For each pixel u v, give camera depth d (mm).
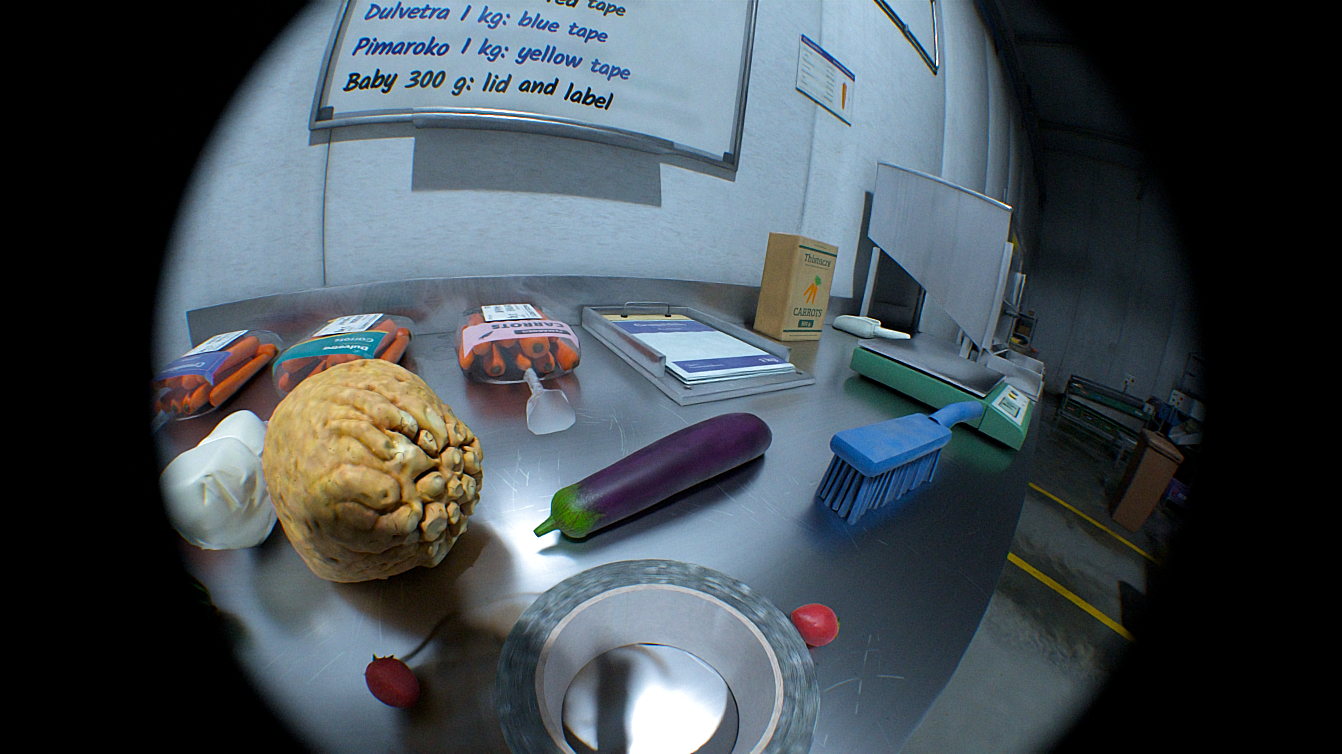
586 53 502
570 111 546
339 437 99
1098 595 767
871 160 1049
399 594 131
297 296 370
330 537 89
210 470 71
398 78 349
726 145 746
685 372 439
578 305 679
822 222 1022
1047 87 2367
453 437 147
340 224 406
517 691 75
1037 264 4931
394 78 344
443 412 153
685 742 96
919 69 1026
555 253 658
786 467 308
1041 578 1002
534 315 472
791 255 722
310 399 99
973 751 416
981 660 718
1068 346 4562
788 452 334
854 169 1017
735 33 618
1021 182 2820
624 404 389
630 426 346
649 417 369
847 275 1190
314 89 263
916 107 1098
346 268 441
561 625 102
